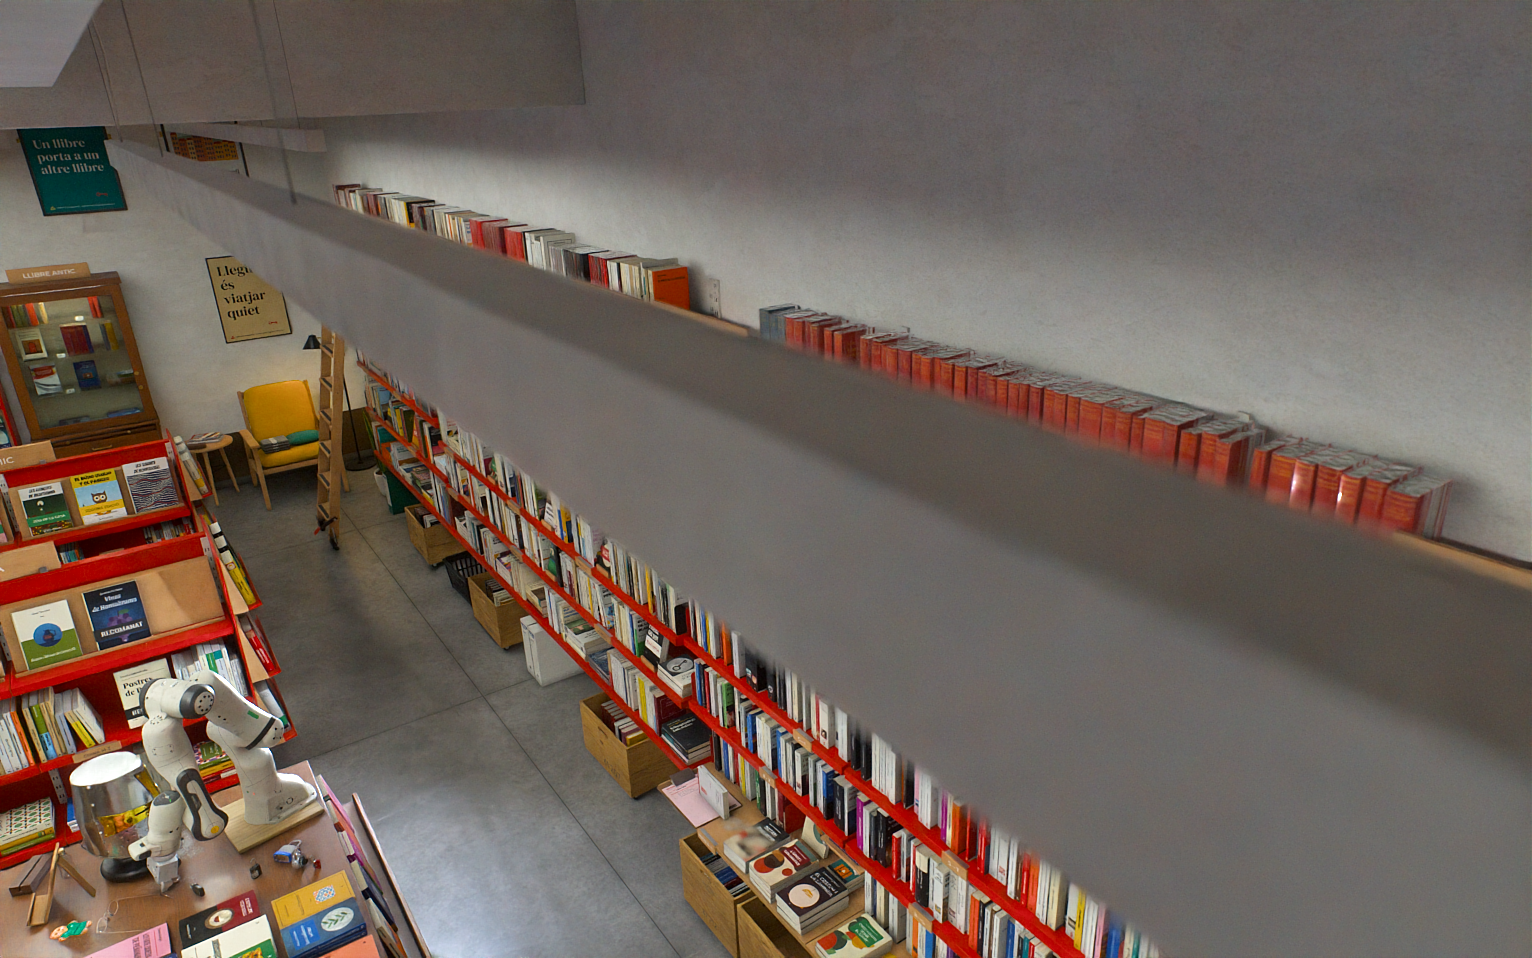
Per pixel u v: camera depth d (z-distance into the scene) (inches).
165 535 228.28
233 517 321.74
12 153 290.03
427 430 262.12
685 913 160.72
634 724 190.18
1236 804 6.22
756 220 130.12
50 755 167.23
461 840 178.34
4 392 303.17
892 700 9.10
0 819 171.00
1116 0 80.06
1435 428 68.03
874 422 10.13
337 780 195.33
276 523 315.87
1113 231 85.55
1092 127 84.77
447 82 149.61
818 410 10.57
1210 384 81.38
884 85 104.43
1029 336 96.28
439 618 254.57
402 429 287.34
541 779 193.44
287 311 342.66
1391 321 68.71
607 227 167.07
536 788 190.98
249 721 126.48
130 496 227.31
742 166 129.79
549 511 198.67
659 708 172.76
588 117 163.14
